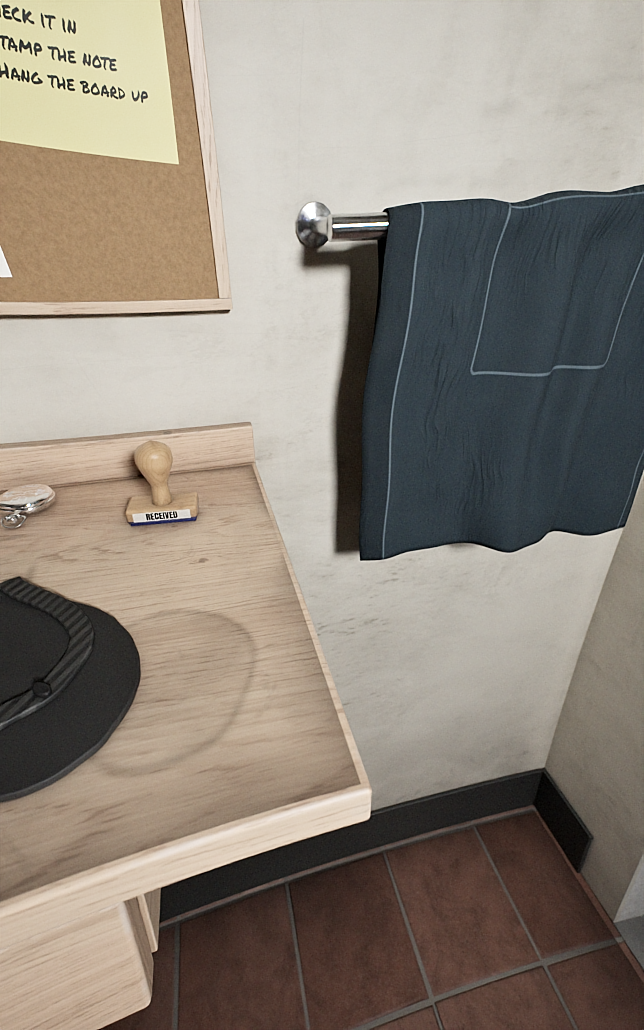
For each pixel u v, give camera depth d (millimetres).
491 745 1028
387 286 443
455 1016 902
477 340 494
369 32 434
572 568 826
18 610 357
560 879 1056
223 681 306
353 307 532
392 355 472
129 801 249
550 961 961
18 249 431
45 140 404
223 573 396
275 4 413
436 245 437
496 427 539
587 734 965
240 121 437
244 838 240
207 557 414
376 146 470
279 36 421
